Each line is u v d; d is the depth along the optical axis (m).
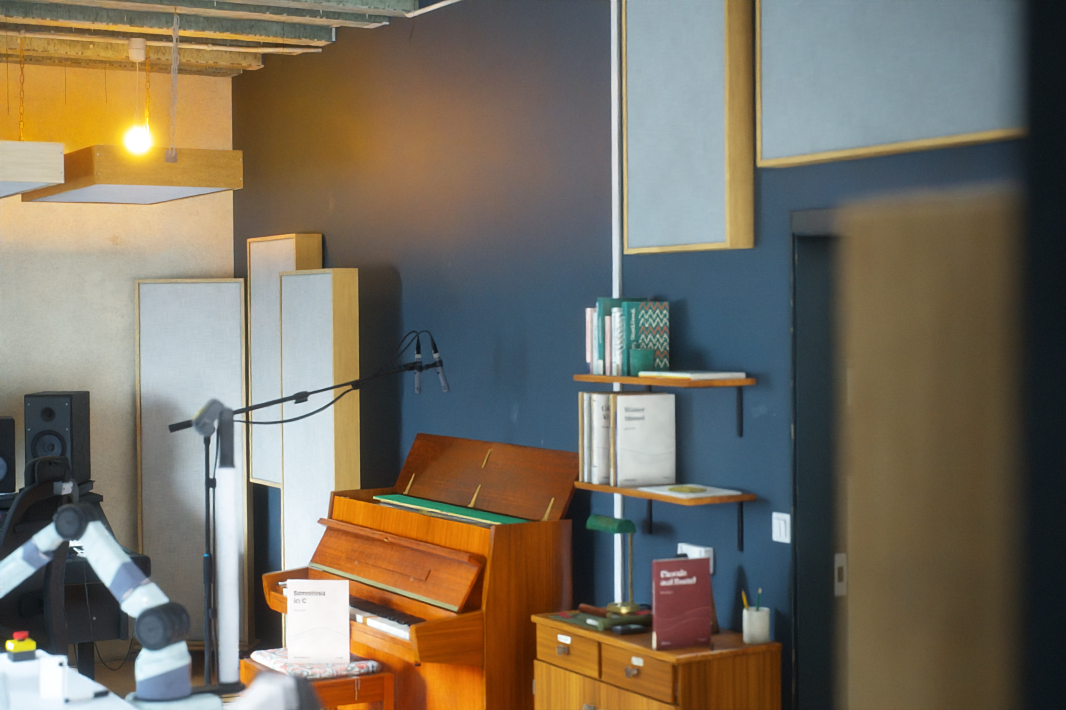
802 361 5.328
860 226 1.284
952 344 1.204
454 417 7.288
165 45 8.192
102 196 7.879
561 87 6.489
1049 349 0.902
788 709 5.385
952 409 1.205
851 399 1.296
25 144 6.956
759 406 5.483
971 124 4.527
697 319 5.764
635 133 5.892
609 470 5.807
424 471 7.338
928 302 1.223
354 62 8.093
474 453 7.050
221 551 4.804
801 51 5.121
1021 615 0.923
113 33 8.071
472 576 6.160
